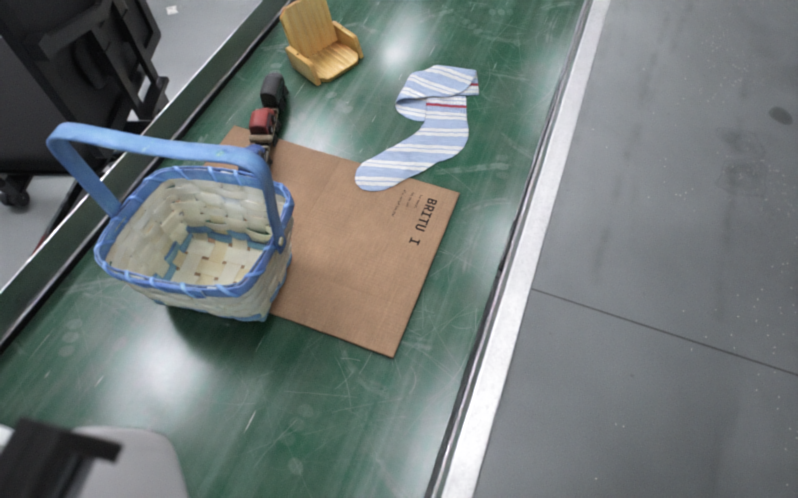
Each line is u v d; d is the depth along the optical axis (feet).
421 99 2.673
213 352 1.935
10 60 4.649
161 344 1.949
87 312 2.015
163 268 2.032
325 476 1.712
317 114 2.614
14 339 1.976
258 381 1.879
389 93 2.704
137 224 1.886
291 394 1.856
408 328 1.999
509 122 2.604
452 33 2.981
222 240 2.137
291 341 1.963
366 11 3.081
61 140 1.558
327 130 2.555
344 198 2.313
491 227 2.258
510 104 2.673
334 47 2.859
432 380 1.891
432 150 2.483
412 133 2.553
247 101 2.656
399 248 2.176
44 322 1.990
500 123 2.599
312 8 2.696
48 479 0.447
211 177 1.939
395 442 1.773
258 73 2.772
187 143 1.474
